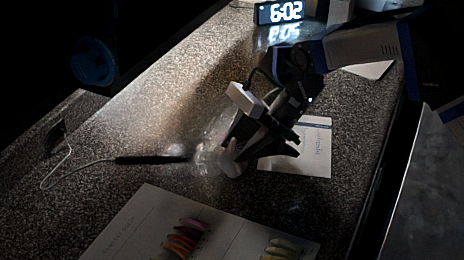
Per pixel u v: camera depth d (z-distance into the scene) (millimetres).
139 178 888
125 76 616
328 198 866
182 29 725
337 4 1379
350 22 807
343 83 1190
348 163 947
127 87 1133
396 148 2460
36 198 826
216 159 942
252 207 842
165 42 688
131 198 840
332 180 905
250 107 807
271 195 868
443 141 989
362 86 1184
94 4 531
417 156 946
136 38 691
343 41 756
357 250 1909
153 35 700
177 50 1292
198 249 757
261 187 884
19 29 577
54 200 826
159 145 968
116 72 568
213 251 755
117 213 813
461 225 792
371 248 1917
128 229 782
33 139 871
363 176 914
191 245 755
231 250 758
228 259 743
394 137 2532
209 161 936
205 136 998
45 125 896
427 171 909
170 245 749
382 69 1250
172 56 1264
